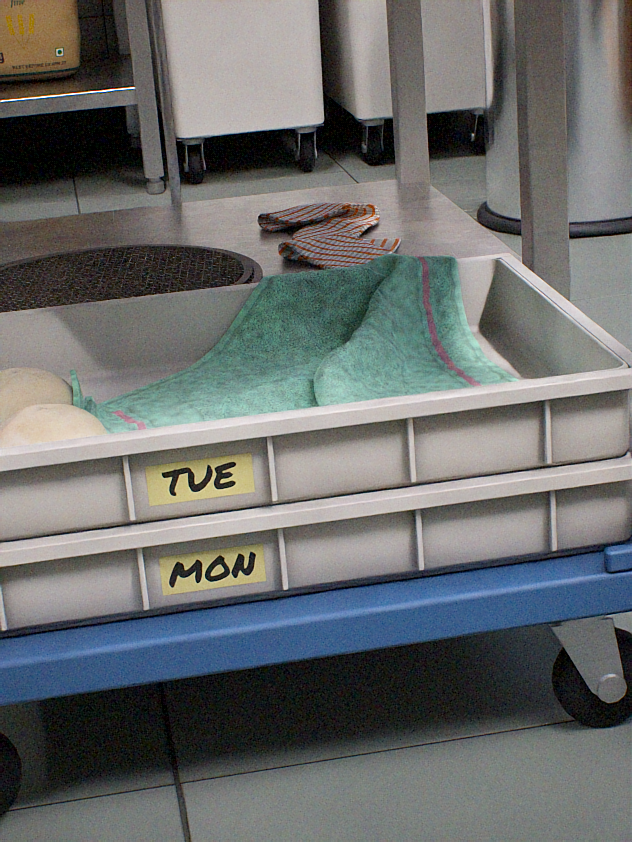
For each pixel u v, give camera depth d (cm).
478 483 117.1
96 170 363.2
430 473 117.1
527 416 117.0
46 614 115.5
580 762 122.8
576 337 128.2
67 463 112.1
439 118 393.2
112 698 137.6
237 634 115.1
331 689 136.2
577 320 128.9
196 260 179.4
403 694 134.5
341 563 118.2
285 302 145.7
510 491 117.3
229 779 124.2
